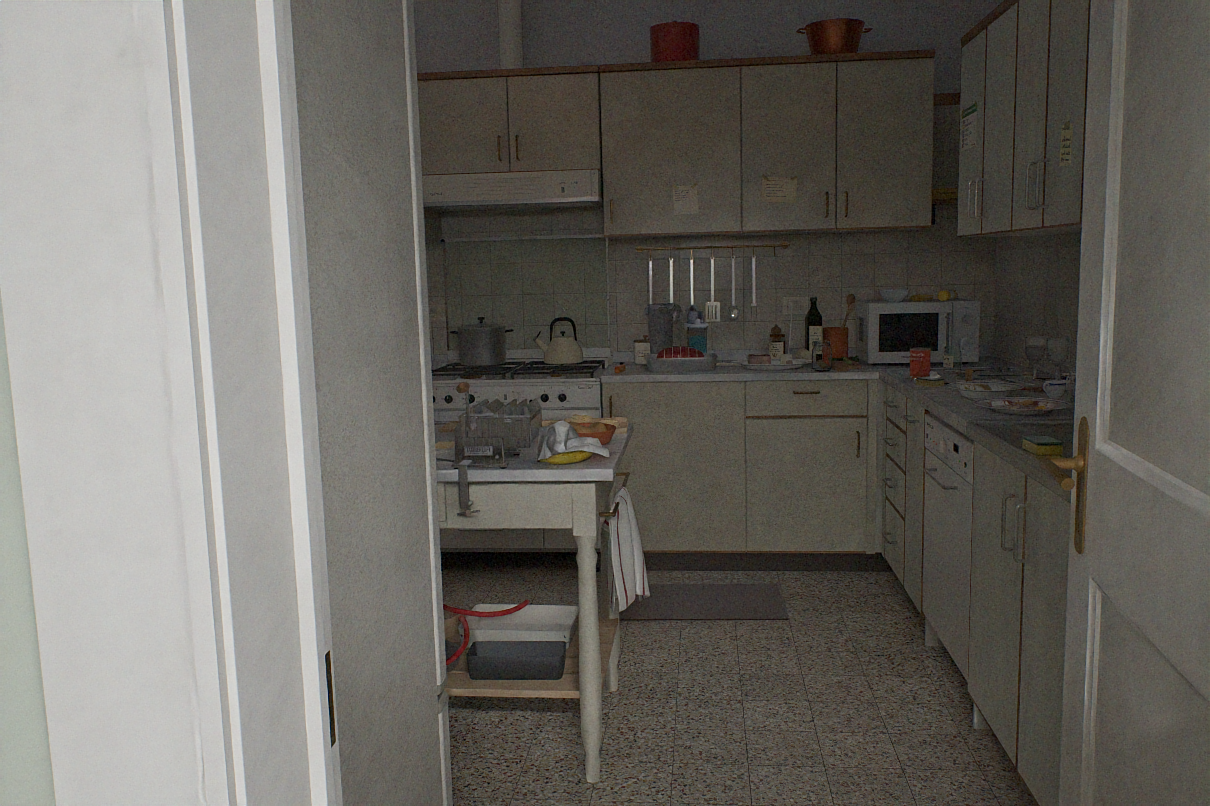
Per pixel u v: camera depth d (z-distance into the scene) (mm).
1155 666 1160
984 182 3510
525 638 2848
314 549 683
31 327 556
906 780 2551
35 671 606
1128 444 1255
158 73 536
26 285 553
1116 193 1293
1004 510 2340
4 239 550
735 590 4049
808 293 4643
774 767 2634
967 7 4404
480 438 2428
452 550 4373
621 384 4187
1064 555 2045
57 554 574
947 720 2876
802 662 3319
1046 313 3877
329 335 1042
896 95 4167
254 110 626
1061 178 2759
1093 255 1364
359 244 1136
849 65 4169
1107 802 1315
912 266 4581
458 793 2543
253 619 616
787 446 4156
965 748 2709
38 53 536
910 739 2768
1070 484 1305
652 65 4237
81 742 589
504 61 4388
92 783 592
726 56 4532
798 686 3132
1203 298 1009
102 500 571
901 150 4196
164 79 537
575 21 4575
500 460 2430
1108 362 1324
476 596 4074
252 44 624
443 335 4840
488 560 4574
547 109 4314
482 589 4161
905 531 3667
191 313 558
